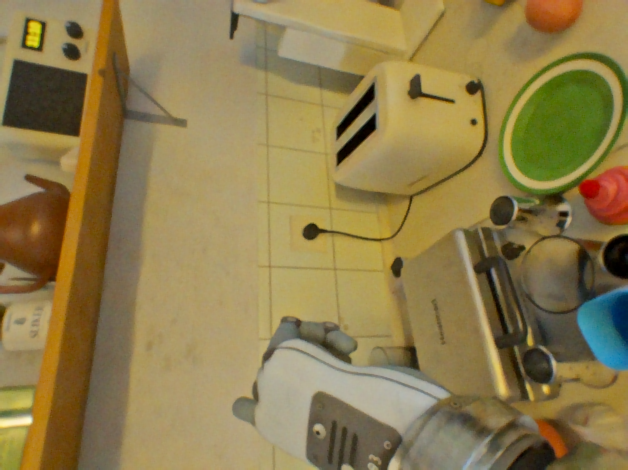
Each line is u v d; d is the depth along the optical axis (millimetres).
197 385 681
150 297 703
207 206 800
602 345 363
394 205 905
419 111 583
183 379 677
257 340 744
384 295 866
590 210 416
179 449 640
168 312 705
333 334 213
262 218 826
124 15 885
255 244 808
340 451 146
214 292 746
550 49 531
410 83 570
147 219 748
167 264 733
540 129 532
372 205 939
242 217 819
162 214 762
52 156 676
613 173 399
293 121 942
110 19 639
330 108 997
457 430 116
